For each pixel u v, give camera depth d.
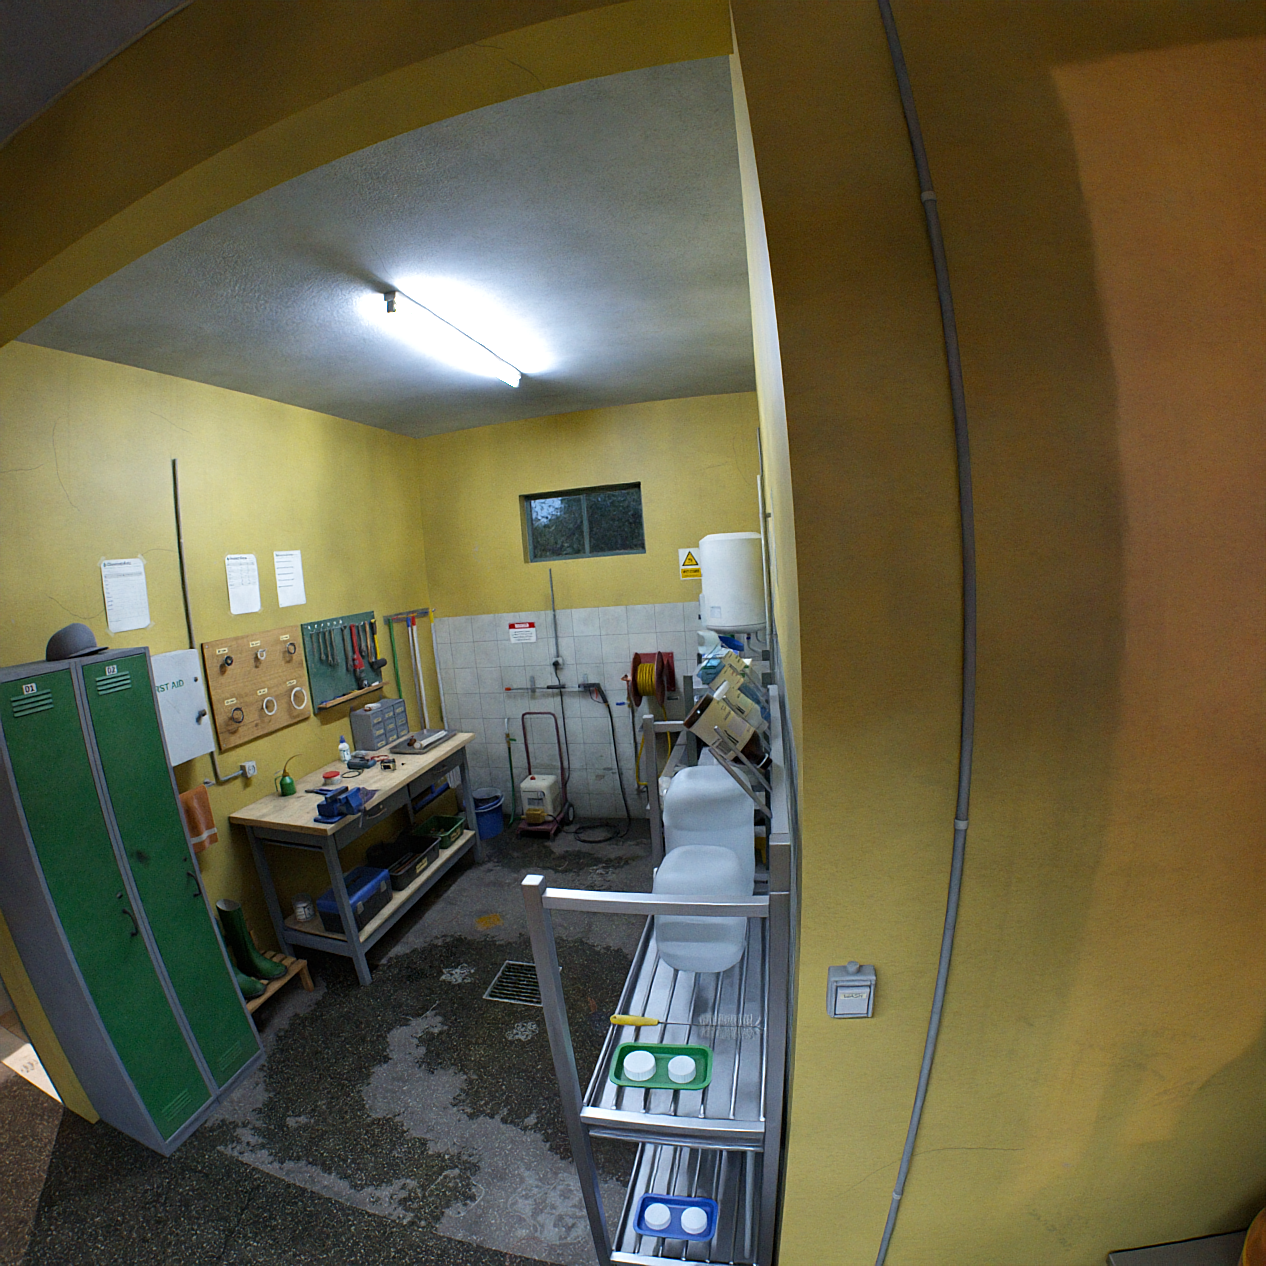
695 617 4.180
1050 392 0.623
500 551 4.380
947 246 0.618
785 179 0.642
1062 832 0.701
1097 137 0.542
